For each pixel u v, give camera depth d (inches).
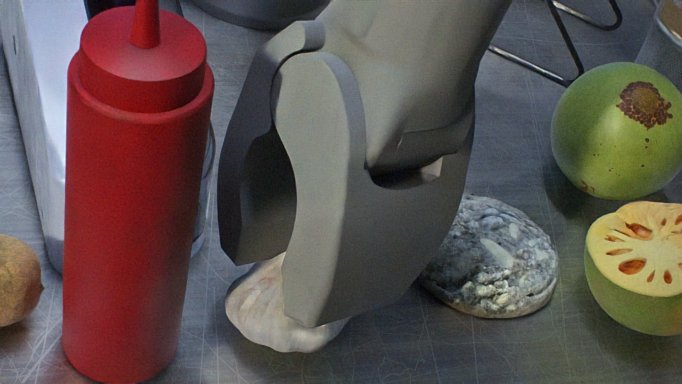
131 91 15.18
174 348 20.01
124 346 18.83
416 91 16.73
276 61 17.54
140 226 16.81
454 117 17.82
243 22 28.09
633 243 22.57
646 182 24.07
